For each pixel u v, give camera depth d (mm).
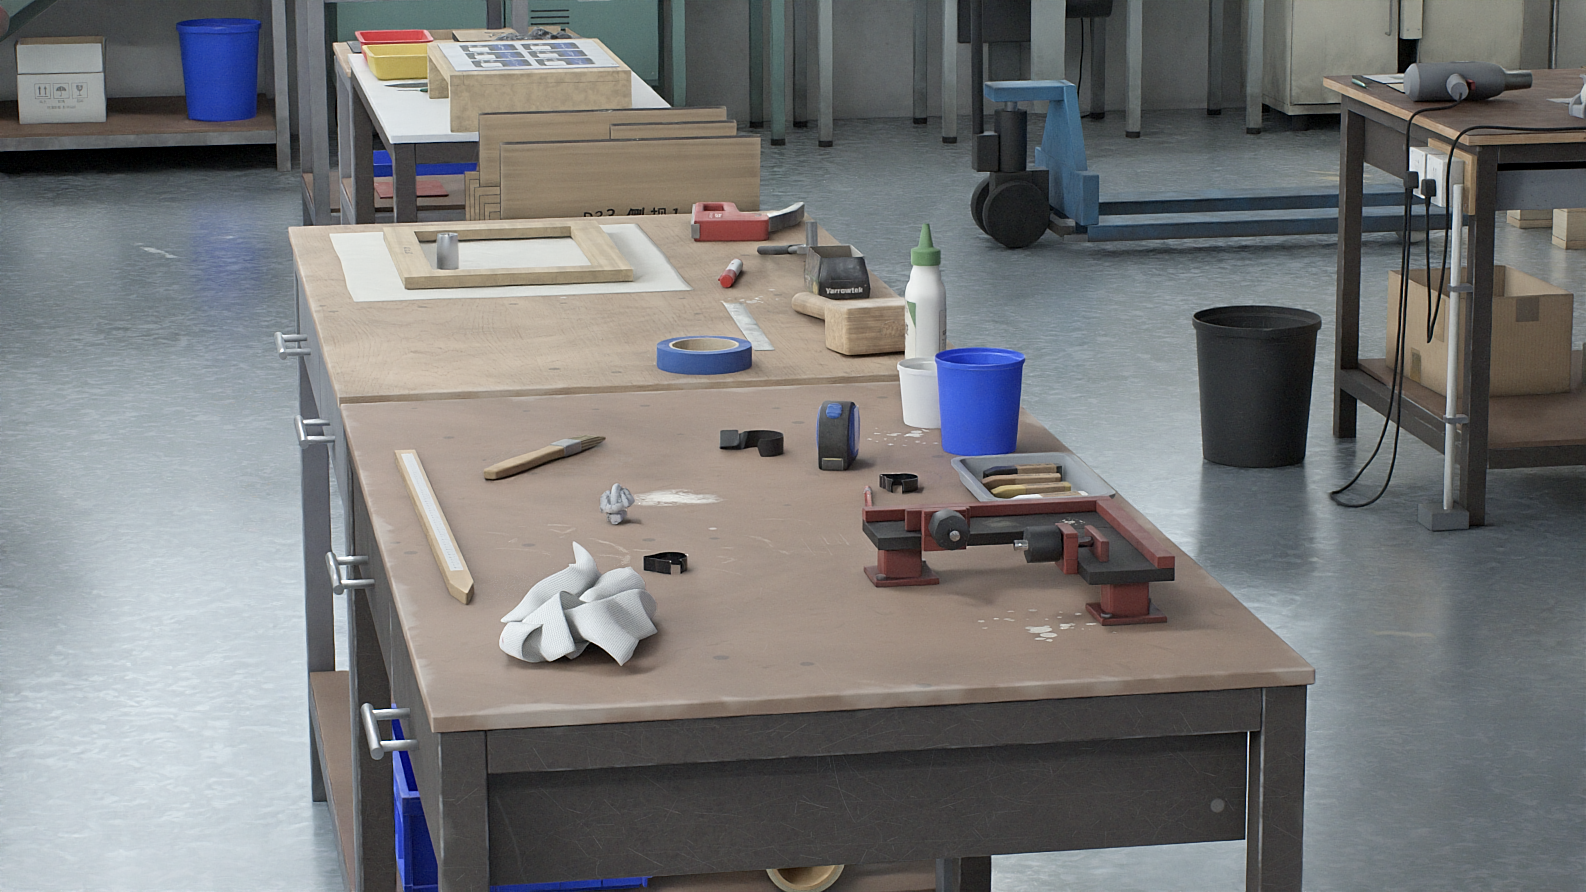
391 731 4419
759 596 3537
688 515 3843
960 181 11537
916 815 3310
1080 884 5338
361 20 11972
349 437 4211
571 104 7036
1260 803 3320
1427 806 5668
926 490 3943
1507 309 7676
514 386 4461
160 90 12483
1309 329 7769
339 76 8695
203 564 7098
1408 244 7369
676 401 4375
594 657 3340
